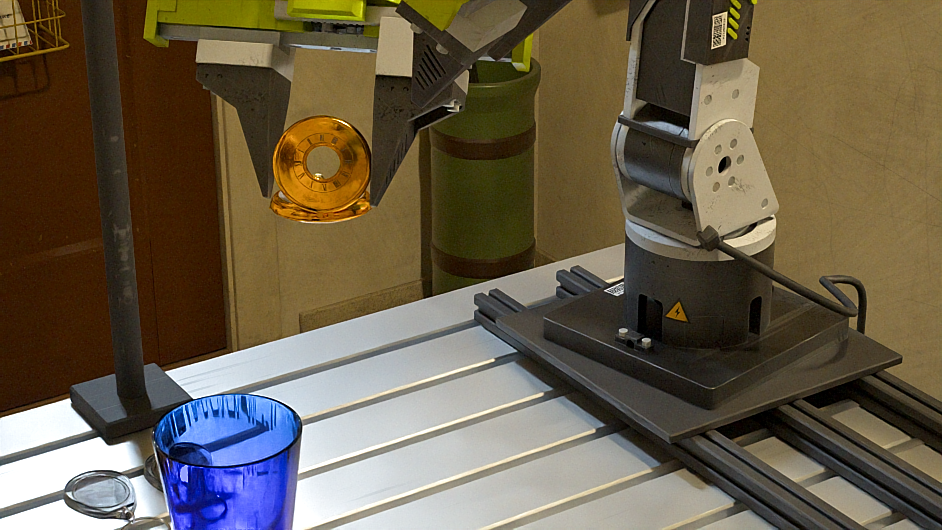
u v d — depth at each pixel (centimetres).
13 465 117.9
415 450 119.2
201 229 315.7
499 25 79.9
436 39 79.9
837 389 125.3
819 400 124.6
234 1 94.6
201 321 321.9
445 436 120.7
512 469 117.1
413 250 339.3
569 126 336.8
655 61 117.4
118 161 116.4
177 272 316.0
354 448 119.5
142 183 307.0
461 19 79.0
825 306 120.1
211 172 312.9
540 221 351.8
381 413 123.4
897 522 111.5
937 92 261.2
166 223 311.7
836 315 126.3
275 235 320.1
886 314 280.1
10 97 289.7
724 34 114.1
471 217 319.9
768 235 121.1
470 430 121.4
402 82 92.0
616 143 120.4
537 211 351.8
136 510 113.2
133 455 118.9
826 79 279.0
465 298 138.4
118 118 115.5
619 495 114.3
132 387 122.6
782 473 116.5
